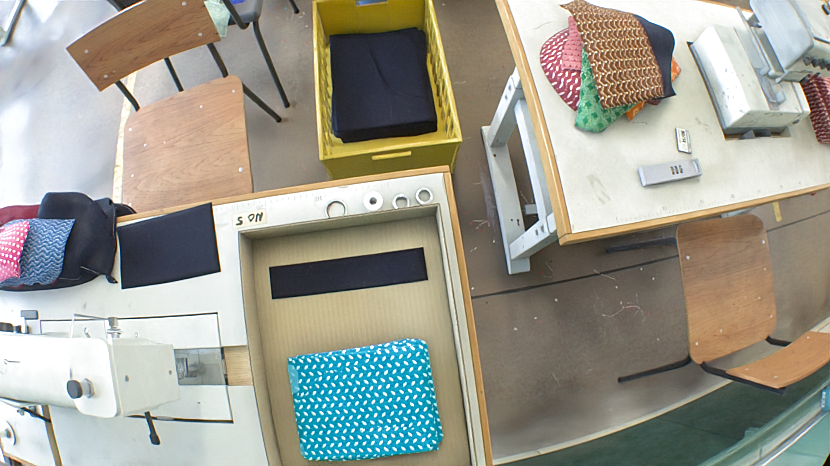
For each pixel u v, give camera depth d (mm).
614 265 1418
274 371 619
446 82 1265
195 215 679
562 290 1399
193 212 680
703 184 701
